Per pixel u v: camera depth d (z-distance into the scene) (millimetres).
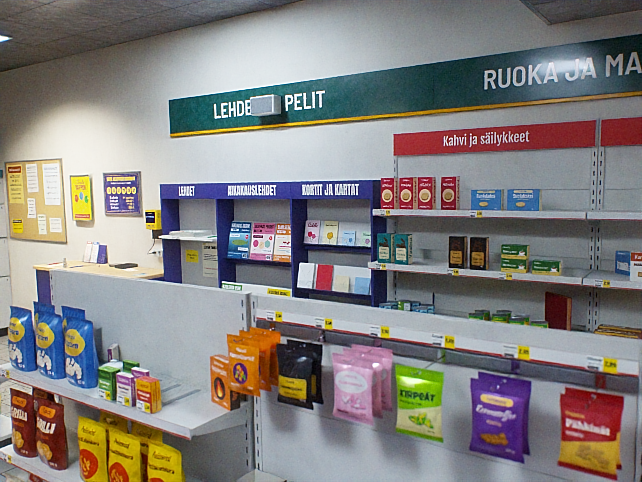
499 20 3289
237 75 4424
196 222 4808
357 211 3920
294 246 4046
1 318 6552
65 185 5843
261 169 4380
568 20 3066
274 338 1937
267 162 4340
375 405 1661
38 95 5960
